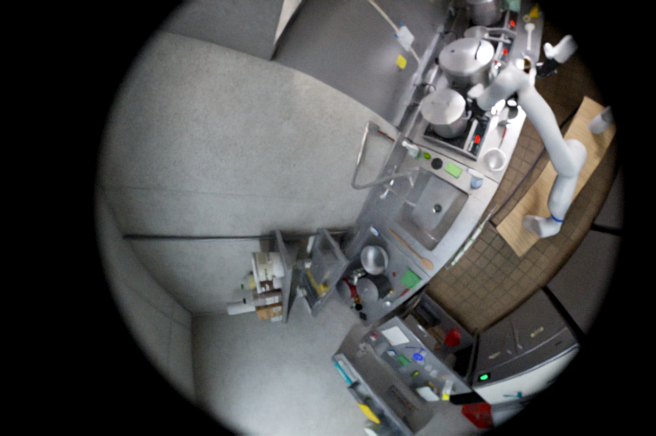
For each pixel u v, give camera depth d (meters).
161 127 0.168
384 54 0.519
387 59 0.547
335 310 1.372
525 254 0.794
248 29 0.129
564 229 0.494
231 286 0.700
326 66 0.439
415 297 1.456
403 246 1.064
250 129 0.421
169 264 0.324
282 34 0.230
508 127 0.504
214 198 0.438
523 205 0.535
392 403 0.458
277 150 0.546
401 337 0.916
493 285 0.995
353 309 1.436
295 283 1.186
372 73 0.567
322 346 0.904
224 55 0.198
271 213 0.686
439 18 0.447
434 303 1.302
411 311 1.416
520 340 0.360
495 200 1.128
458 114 0.524
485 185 0.649
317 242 1.027
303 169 0.680
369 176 1.004
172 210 0.298
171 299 0.328
